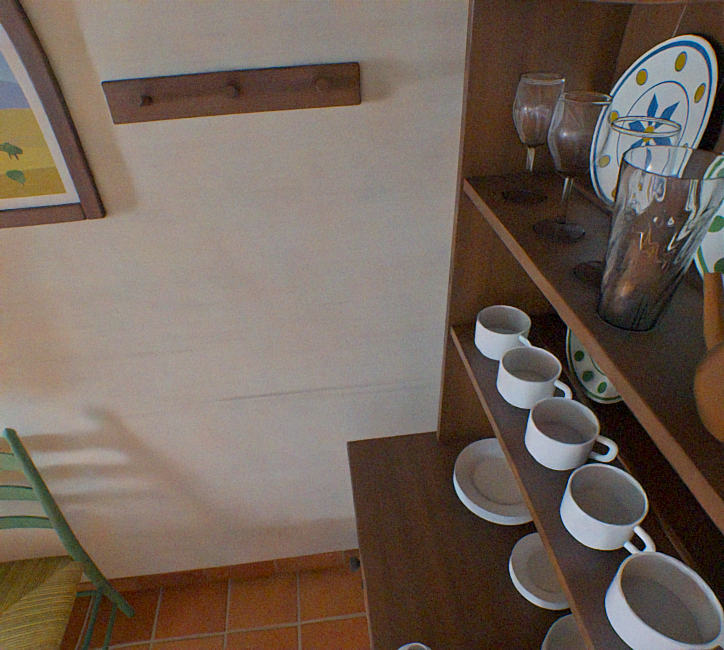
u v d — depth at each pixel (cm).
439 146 98.6
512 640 86.7
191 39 82.5
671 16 62.9
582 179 79.4
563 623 80.6
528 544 97.2
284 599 181.3
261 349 124.2
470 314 99.4
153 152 92.9
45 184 92.8
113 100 85.0
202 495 156.7
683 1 32.6
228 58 84.9
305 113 91.9
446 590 94.4
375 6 82.7
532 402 79.2
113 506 155.2
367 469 117.3
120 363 121.9
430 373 135.9
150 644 170.5
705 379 35.9
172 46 82.7
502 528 104.0
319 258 110.5
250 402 134.8
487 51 70.7
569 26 69.8
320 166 98.2
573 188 76.6
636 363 44.2
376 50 86.9
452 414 117.0
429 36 86.5
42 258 103.0
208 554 177.1
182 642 170.5
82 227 100.0
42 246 101.4
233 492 157.5
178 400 131.4
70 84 84.4
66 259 103.8
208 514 163.0
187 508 159.9
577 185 75.9
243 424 139.6
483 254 91.3
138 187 96.5
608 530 57.6
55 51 81.5
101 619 177.5
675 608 54.3
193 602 181.4
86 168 91.2
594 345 47.3
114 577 179.6
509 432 77.6
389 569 98.2
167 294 111.7
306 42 84.8
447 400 113.9
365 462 118.9
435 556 99.9
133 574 179.7
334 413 141.0
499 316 94.7
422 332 126.7
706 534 62.7
